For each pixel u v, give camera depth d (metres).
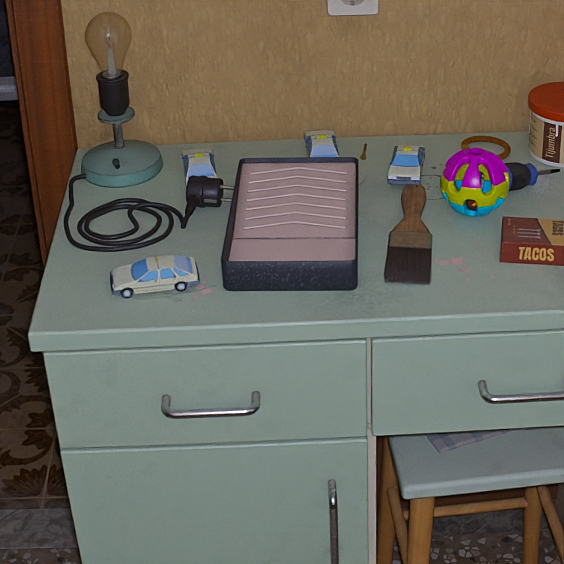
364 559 1.565
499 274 1.452
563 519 2.068
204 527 1.518
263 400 1.424
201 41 1.680
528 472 1.644
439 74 1.731
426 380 1.426
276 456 1.468
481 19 1.694
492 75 1.738
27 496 2.243
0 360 2.597
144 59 1.687
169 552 1.536
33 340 1.357
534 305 1.397
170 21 1.662
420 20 1.688
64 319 1.375
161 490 1.483
